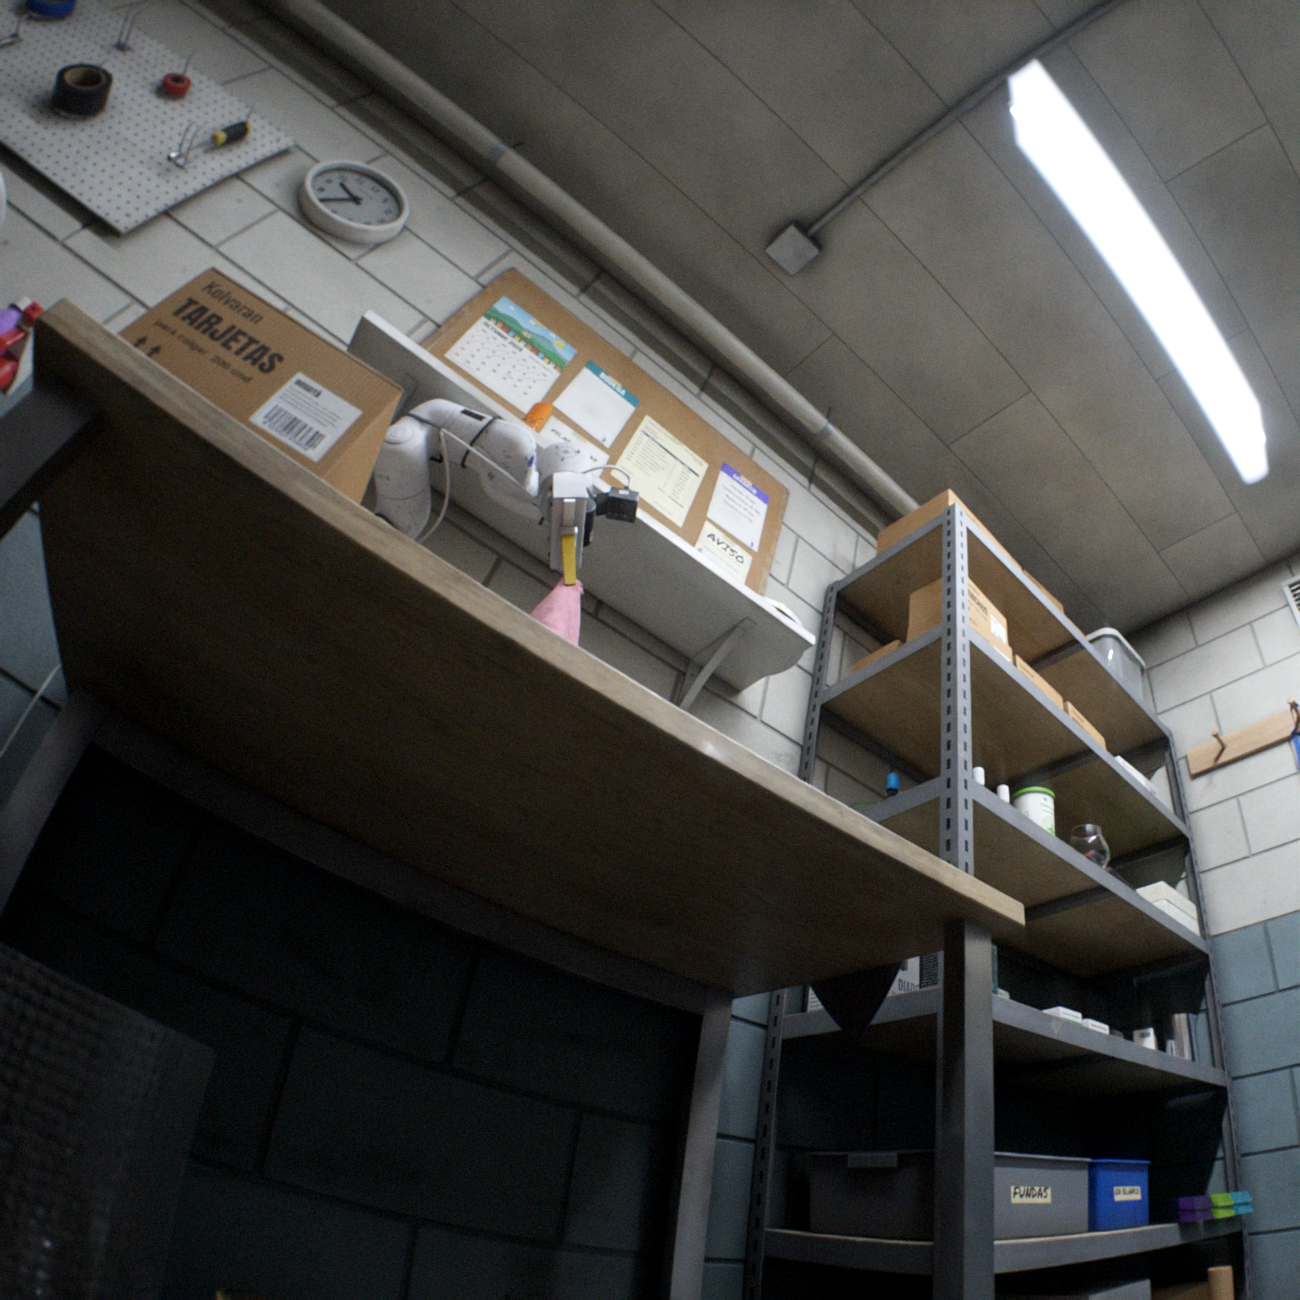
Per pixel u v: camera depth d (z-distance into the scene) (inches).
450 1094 30.19
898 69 49.91
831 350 72.76
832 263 64.98
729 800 24.74
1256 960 71.23
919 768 73.25
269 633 18.00
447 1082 30.34
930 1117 55.84
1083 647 78.25
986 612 66.75
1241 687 88.85
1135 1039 65.59
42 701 19.85
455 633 18.18
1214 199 57.74
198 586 16.23
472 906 33.06
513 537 45.58
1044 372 74.35
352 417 16.34
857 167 57.26
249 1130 21.85
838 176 57.95
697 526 61.07
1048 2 44.63
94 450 11.94
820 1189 39.91
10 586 19.04
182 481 13.26
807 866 28.61
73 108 19.71
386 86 44.98
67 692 20.51
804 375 75.11
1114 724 90.31
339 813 27.29
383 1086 27.74
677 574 48.60
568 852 28.64
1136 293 66.42
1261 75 47.58
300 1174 22.77
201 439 12.44
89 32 19.91
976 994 30.80
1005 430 80.38
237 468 13.23
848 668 71.53
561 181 56.12
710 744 23.00
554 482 33.41
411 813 26.76
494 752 22.84
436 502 41.89
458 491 42.24
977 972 31.48
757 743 58.04
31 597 19.95
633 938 36.56
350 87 42.49
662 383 65.16
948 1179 25.96
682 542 47.08
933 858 29.92
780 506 71.95
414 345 34.27
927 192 59.21
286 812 26.98
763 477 71.53
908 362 73.87
